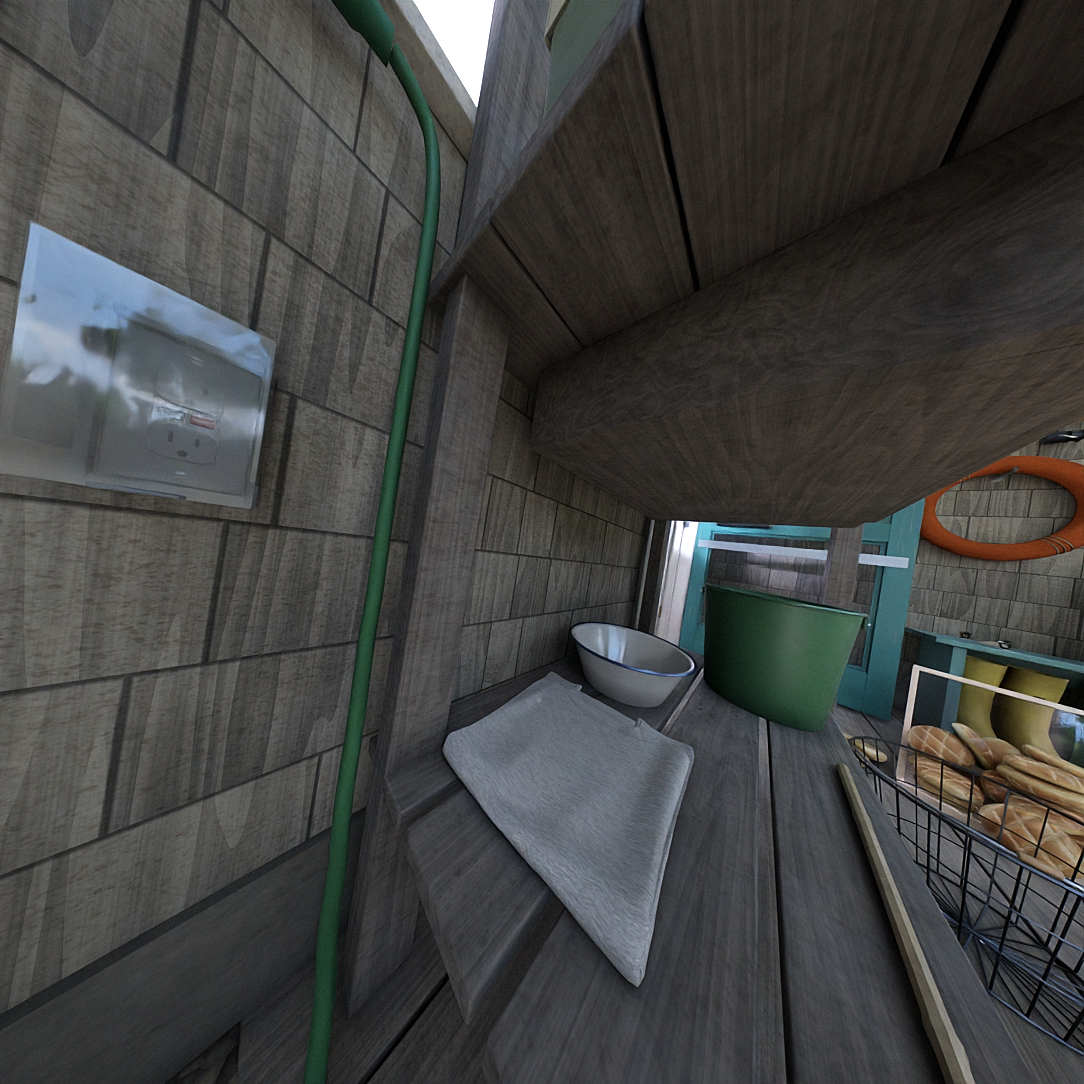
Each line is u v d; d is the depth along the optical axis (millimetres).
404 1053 264
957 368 159
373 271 284
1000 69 129
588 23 177
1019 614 1163
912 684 978
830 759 423
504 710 387
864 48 130
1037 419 188
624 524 861
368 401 295
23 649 171
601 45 148
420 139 302
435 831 232
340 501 287
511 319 322
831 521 539
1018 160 142
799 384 194
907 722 953
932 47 127
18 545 166
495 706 419
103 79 168
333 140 249
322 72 239
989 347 144
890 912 218
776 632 501
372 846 277
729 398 224
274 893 275
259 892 266
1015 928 459
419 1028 278
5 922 177
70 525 177
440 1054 266
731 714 513
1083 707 994
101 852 201
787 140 160
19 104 152
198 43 191
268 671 260
